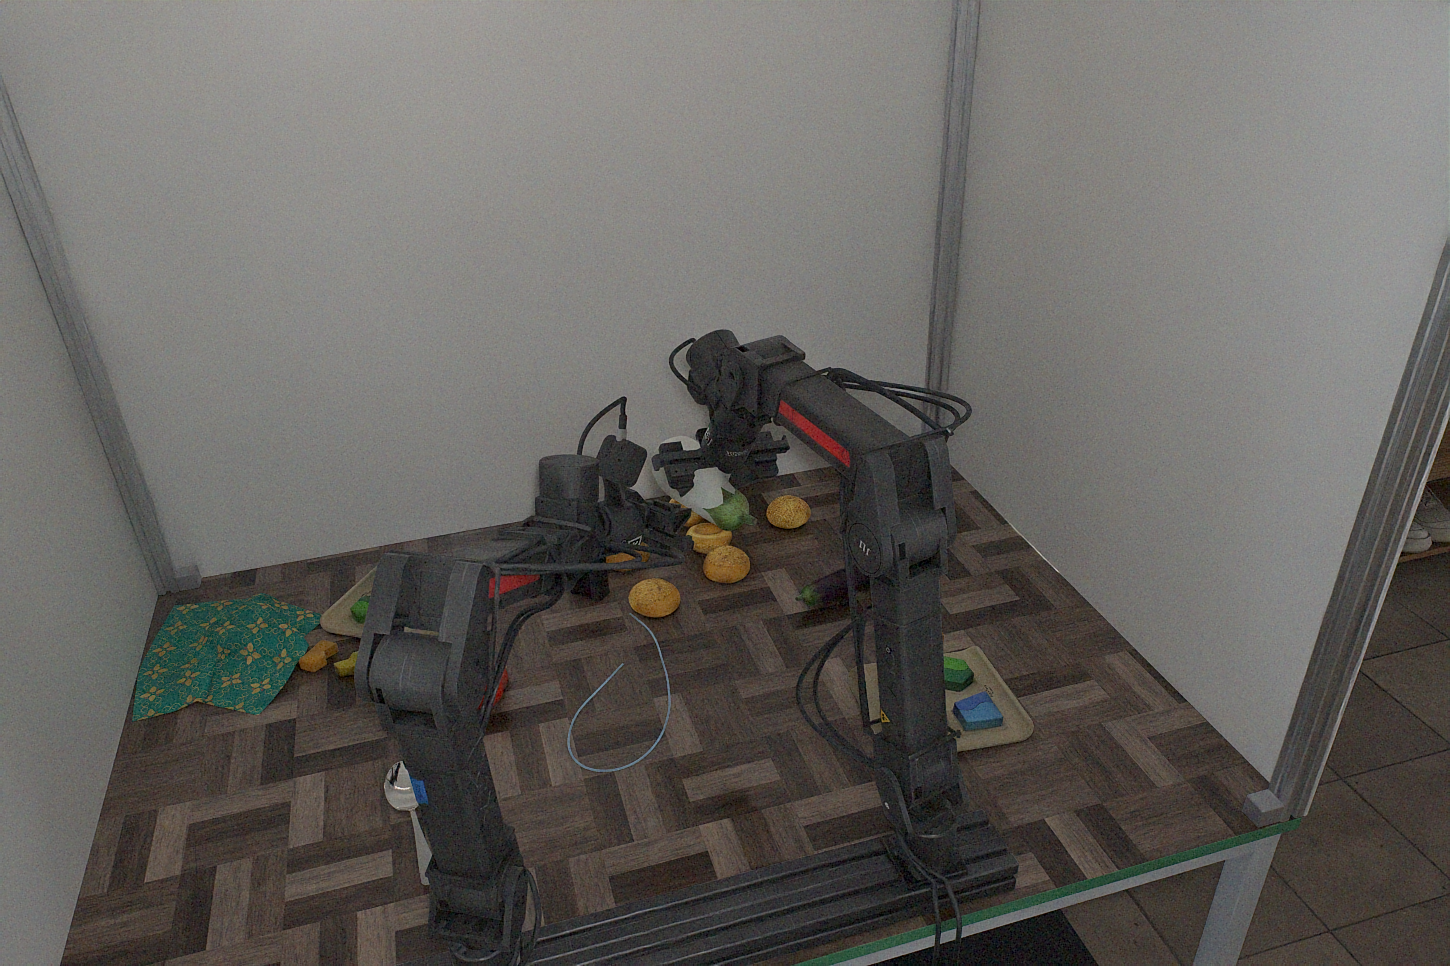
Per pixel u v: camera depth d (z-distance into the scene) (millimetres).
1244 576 1235
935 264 1780
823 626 1533
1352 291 1023
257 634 1510
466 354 1631
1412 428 950
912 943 1128
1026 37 1468
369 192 1478
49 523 1271
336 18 1364
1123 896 2079
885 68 1602
